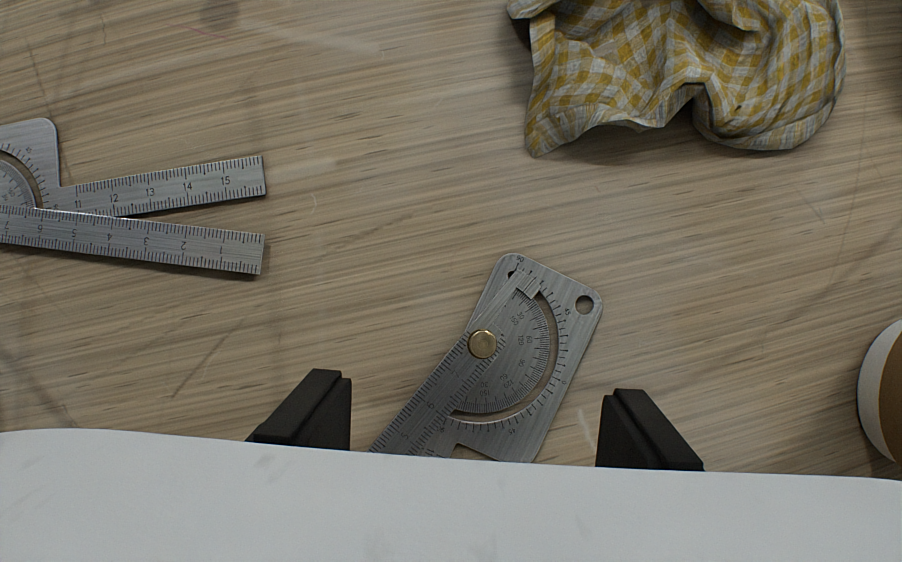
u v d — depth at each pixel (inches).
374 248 7.04
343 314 7.00
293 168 7.01
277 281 6.97
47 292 6.81
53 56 6.88
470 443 6.97
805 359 7.31
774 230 7.32
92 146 6.88
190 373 6.88
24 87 6.85
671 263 7.23
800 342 7.31
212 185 6.89
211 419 6.88
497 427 7.00
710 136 7.13
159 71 6.95
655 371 7.19
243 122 6.99
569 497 1.99
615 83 6.92
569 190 7.19
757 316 7.28
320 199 7.02
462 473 2.14
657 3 7.31
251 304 6.94
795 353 7.30
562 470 2.20
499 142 7.15
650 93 7.16
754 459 7.23
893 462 7.35
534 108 7.08
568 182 7.19
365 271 7.03
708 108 6.80
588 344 7.15
